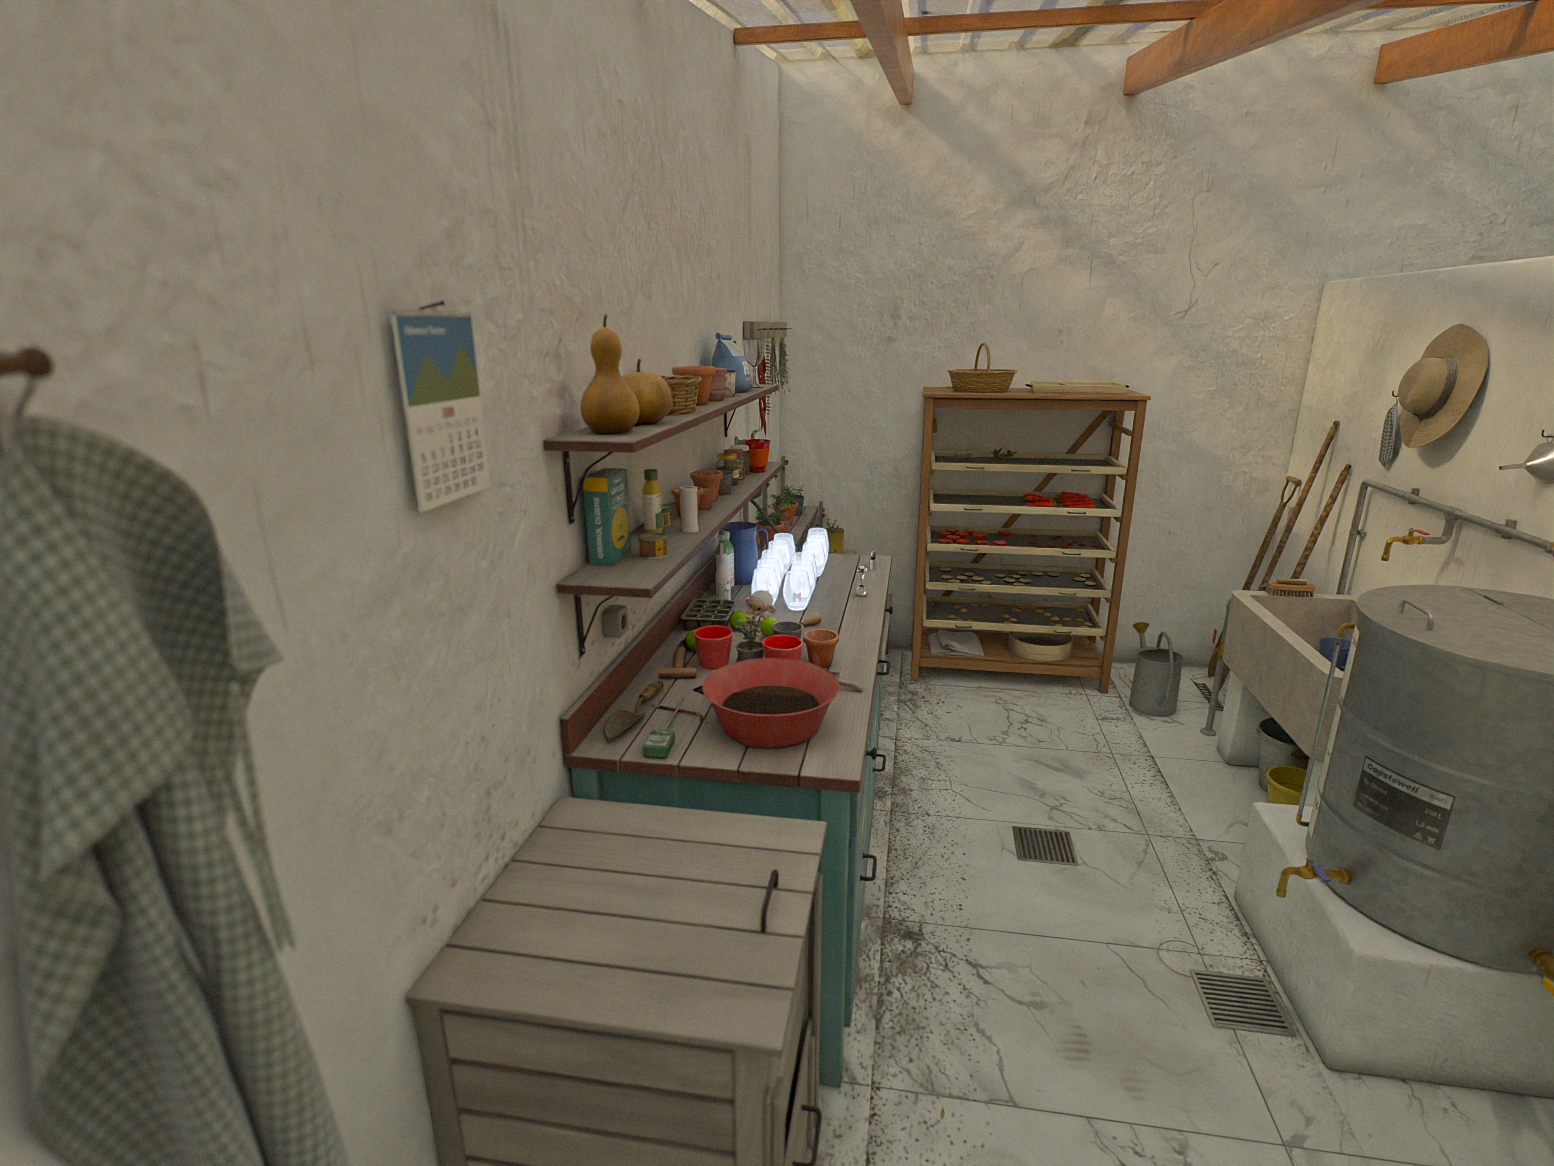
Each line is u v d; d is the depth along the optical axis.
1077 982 2.295
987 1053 2.072
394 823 1.213
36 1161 0.725
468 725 1.407
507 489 1.500
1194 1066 2.034
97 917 0.710
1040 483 4.253
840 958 1.857
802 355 4.268
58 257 0.705
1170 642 3.743
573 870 1.541
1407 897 1.928
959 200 3.925
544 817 1.711
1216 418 4.035
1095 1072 2.018
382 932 1.198
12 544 0.635
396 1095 1.253
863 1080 1.998
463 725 1.391
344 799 1.101
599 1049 1.237
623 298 2.028
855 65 3.825
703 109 2.647
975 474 4.309
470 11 1.303
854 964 2.031
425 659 1.272
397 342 1.130
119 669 0.689
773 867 1.549
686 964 1.314
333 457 1.049
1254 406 3.990
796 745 1.832
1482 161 3.546
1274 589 3.301
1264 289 3.829
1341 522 3.515
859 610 2.704
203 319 0.850
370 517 1.126
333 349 1.039
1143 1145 1.838
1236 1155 1.816
